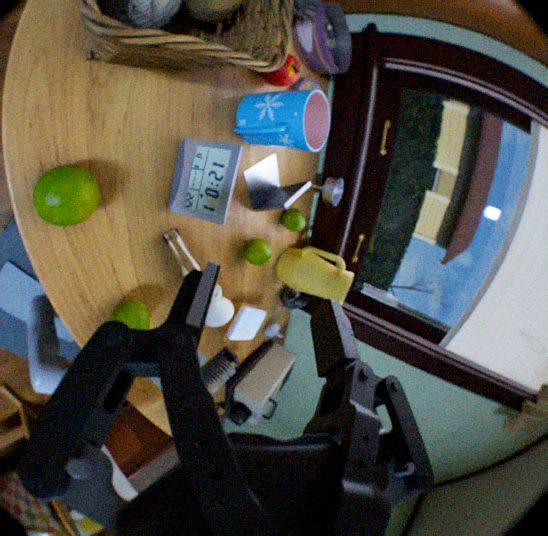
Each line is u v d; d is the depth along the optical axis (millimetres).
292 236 607
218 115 251
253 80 263
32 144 88
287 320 894
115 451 744
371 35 288
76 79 90
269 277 585
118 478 142
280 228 530
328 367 85
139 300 267
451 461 571
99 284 207
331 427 57
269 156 382
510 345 353
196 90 205
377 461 55
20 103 55
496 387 376
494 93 190
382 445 58
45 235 133
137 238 234
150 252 258
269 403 618
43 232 130
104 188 175
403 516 584
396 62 319
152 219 243
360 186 569
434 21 169
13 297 294
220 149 220
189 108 212
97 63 96
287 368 649
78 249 172
